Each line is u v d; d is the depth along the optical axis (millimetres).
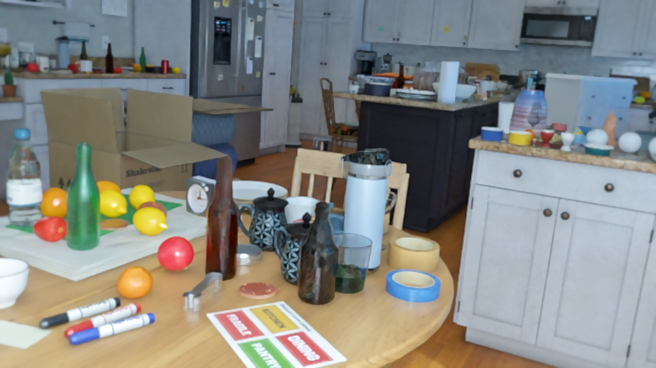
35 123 3988
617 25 6244
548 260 2288
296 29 7746
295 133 7327
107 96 2969
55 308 951
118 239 1227
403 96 4088
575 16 6345
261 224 1266
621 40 6248
